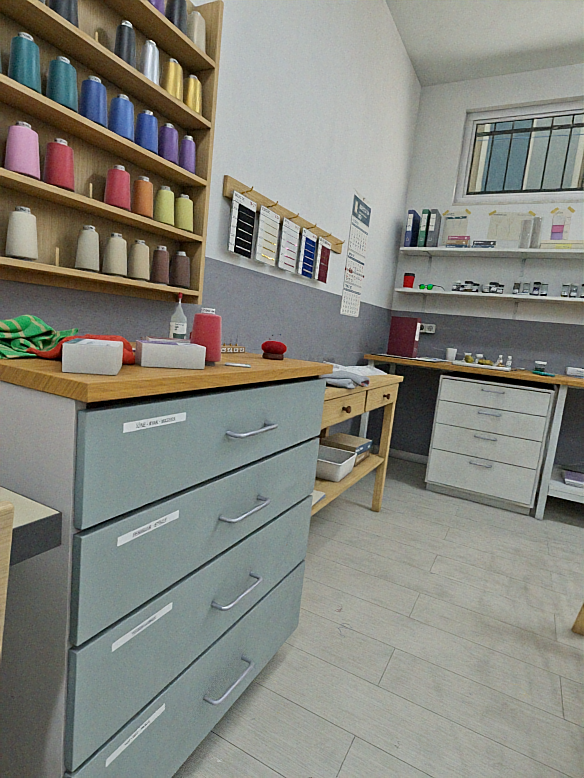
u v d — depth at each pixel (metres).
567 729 1.218
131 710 0.743
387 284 3.473
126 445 0.643
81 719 0.649
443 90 3.369
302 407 1.142
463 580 1.926
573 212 3.048
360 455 2.350
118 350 0.650
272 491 1.069
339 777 1.023
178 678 0.851
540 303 3.181
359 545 2.144
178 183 1.381
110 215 1.140
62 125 1.020
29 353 0.742
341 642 1.465
